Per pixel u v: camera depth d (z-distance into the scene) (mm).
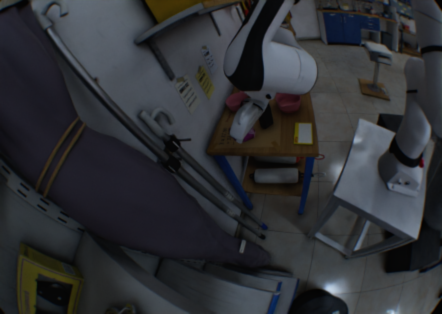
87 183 168
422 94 124
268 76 225
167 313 111
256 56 199
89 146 184
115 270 162
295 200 1194
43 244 149
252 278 550
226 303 293
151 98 474
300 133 600
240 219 762
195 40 658
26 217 130
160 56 471
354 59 2030
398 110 1120
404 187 282
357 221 857
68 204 149
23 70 77
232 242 511
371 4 1379
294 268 876
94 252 194
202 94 733
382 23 1595
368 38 2219
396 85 1301
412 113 192
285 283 657
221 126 815
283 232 1079
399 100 1169
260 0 152
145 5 374
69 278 136
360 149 454
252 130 491
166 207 259
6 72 51
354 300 499
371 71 1681
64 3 113
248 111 369
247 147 667
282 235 1067
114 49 328
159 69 490
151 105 476
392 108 1182
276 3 136
